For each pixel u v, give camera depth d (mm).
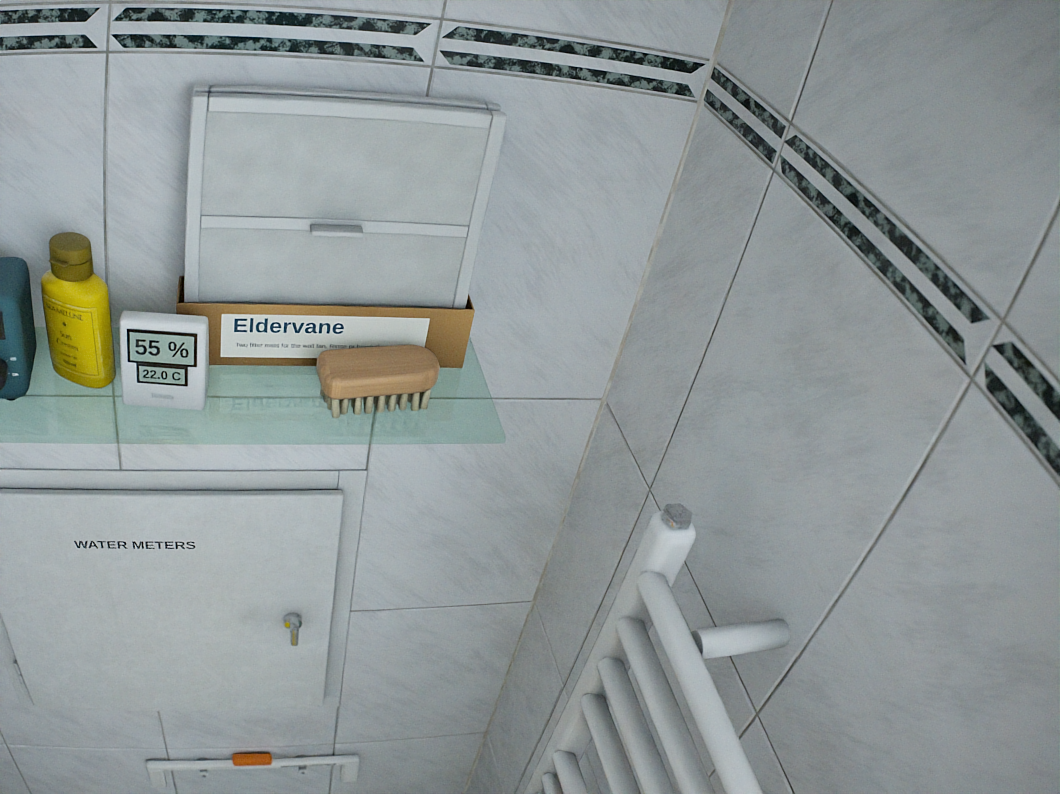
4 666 980
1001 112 431
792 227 630
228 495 876
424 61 666
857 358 562
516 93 703
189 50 608
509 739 1229
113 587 915
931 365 496
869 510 548
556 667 1063
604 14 675
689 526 633
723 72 711
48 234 665
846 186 568
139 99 620
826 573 588
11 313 578
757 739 655
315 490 910
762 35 653
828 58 577
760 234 669
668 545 627
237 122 604
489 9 651
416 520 986
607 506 932
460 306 756
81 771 1170
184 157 661
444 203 692
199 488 874
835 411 584
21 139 607
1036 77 403
